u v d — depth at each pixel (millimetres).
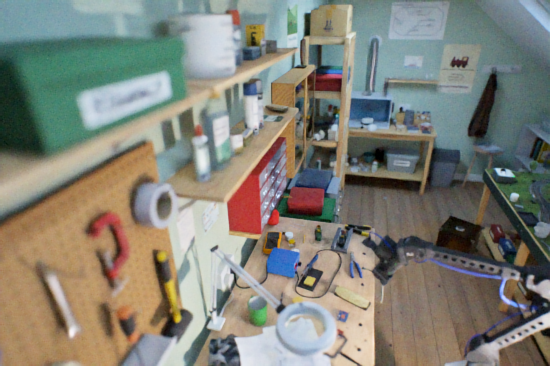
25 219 583
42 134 391
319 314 1065
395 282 2896
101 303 782
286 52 1472
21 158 404
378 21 4084
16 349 596
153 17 895
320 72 3192
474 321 2527
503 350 2316
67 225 668
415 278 2937
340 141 3071
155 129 953
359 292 1583
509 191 2708
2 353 573
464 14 3848
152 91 567
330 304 1519
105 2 733
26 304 602
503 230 3264
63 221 658
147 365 878
